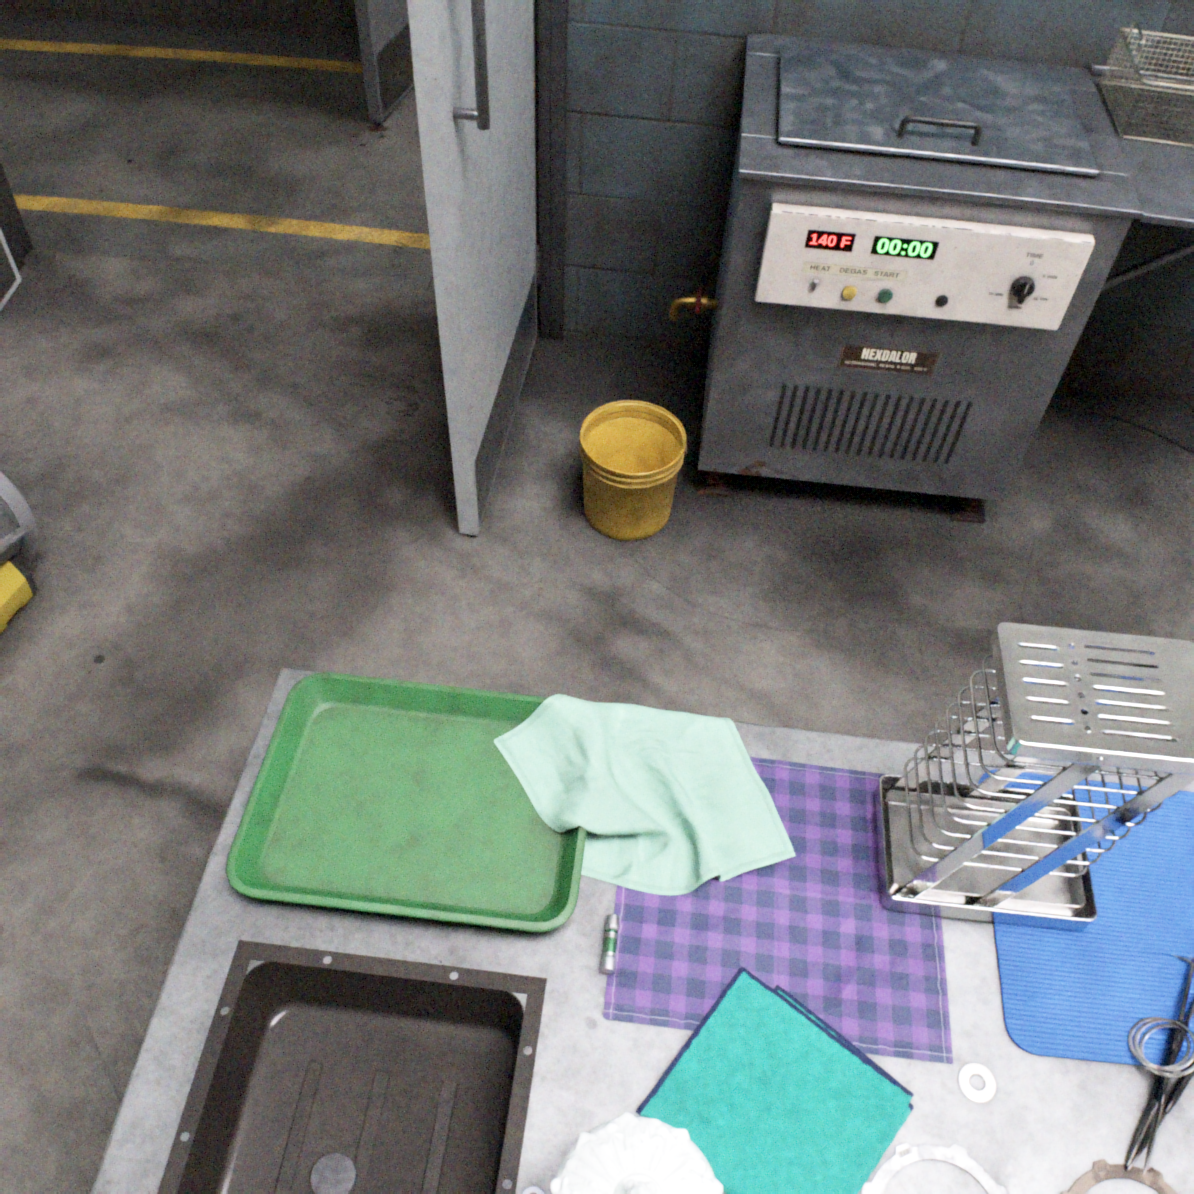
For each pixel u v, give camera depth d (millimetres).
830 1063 971
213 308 3059
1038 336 2207
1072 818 920
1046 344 2219
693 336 2989
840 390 2364
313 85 3870
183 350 2941
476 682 2305
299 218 3351
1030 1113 957
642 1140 788
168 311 3043
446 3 1690
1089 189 2005
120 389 2834
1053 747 833
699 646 2388
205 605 2406
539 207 2732
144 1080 946
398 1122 932
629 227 2757
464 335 2130
